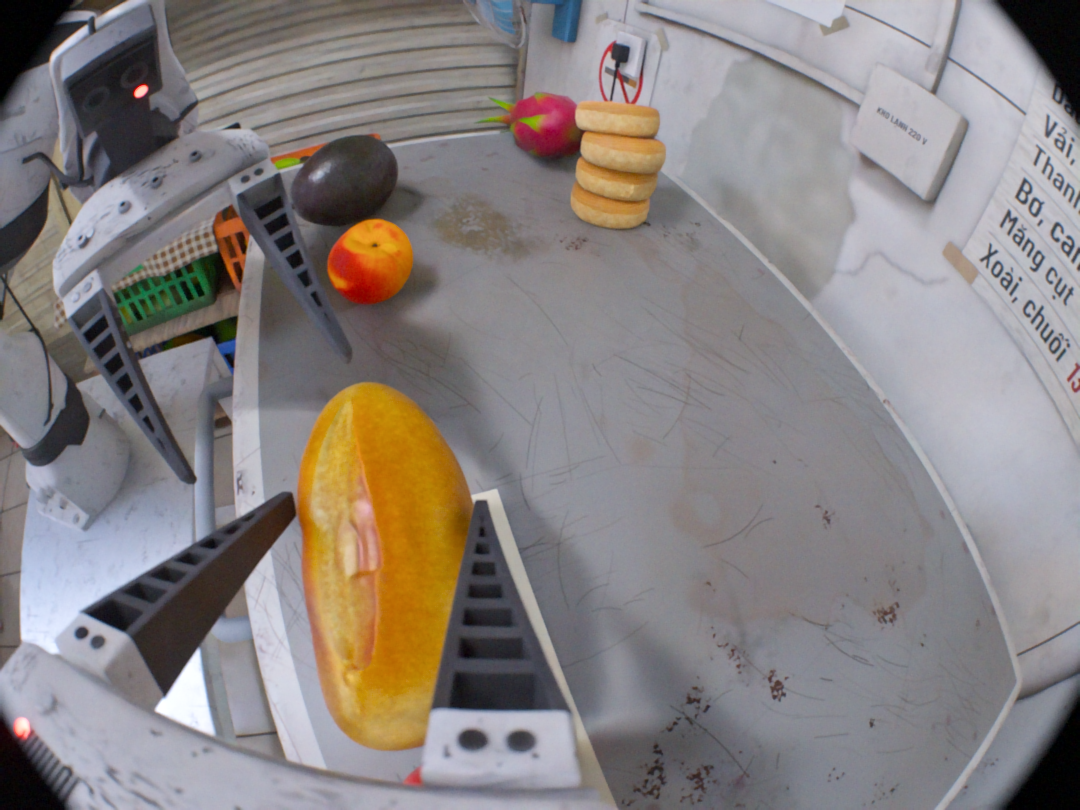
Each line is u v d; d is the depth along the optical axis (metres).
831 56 0.363
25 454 0.275
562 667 0.238
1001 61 0.147
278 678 0.211
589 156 0.435
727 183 0.640
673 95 0.667
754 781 0.193
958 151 0.270
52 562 0.324
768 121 0.512
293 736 0.192
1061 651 0.181
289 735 0.192
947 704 0.203
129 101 0.095
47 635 0.265
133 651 0.056
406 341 0.371
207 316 0.940
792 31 0.392
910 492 0.326
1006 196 0.232
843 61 0.351
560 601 0.262
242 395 0.324
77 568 0.335
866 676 0.230
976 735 0.175
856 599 0.267
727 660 0.243
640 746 0.211
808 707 0.221
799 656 0.243
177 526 0.402
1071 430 0.211
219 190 0.150
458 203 0.506
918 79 0.269
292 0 0.732
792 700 0.225
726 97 0.562
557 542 0.284
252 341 0.358
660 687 0.233
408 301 0.399
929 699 0.210
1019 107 0.160
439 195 0.516
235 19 0.695
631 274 0.451
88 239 0.113
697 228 0.527
